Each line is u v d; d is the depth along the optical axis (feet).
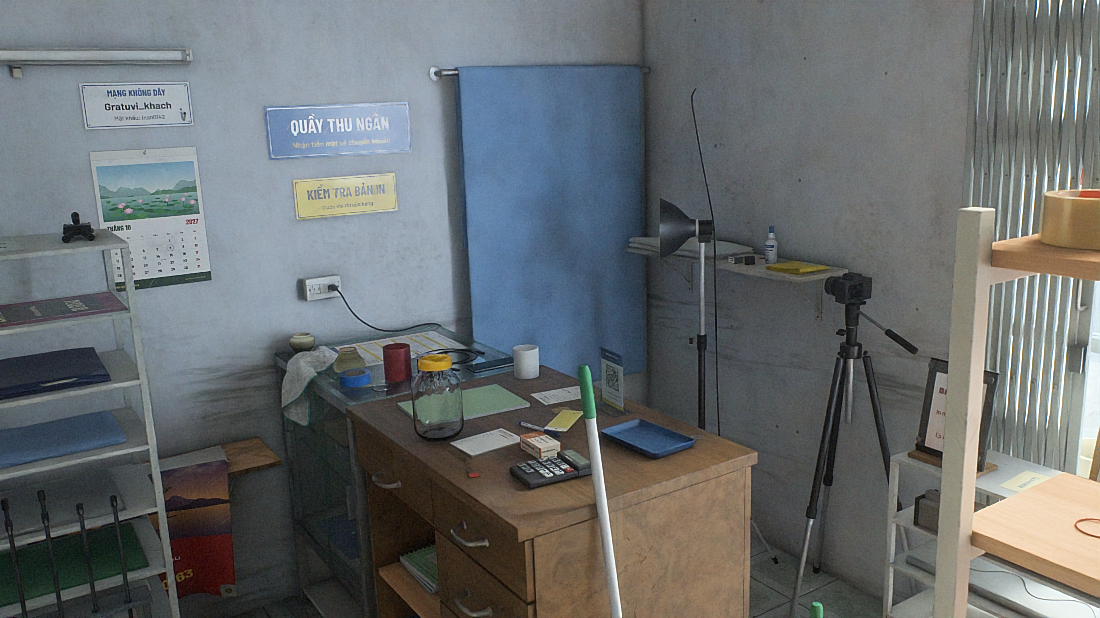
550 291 11.523
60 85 8.509
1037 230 8.016
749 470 6.750
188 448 9.705
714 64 11.059
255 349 9.925
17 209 8.483
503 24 10.923
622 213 11.985
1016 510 3.289
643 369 12.641
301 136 9.801
